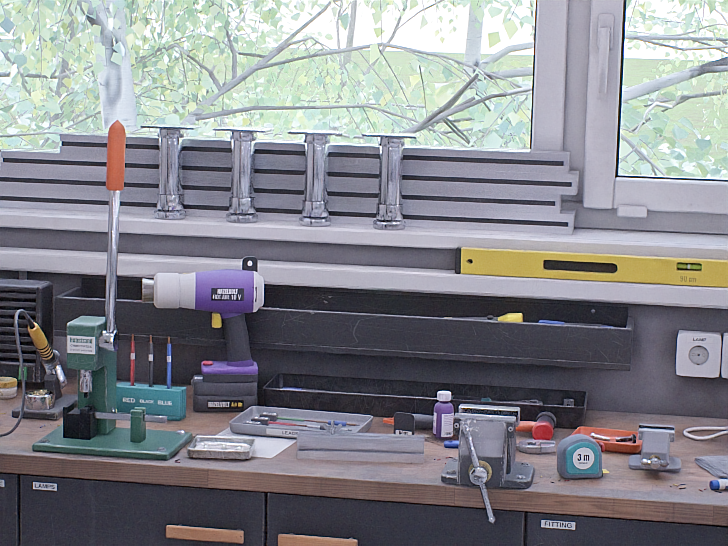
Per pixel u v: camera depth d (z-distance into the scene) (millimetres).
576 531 2937
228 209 3662
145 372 3685
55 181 3716
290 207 3638
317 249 3585
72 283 3686
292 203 3636
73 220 3635
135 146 3675
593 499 2909
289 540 2986
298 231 3555
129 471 3043
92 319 3136
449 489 2949
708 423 3441
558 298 3458
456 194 3577
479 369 3561
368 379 3557
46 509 3096
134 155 3678
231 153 3591
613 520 2923
